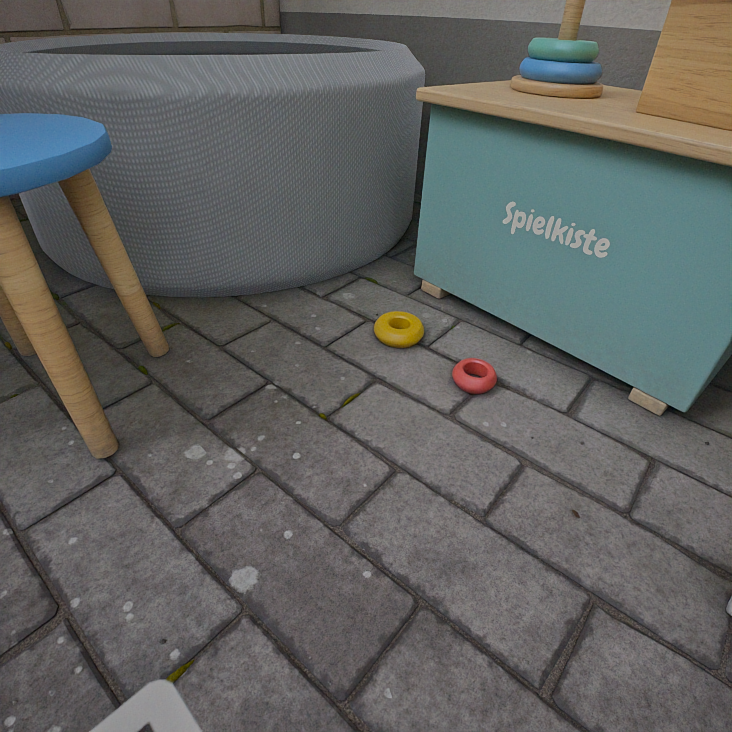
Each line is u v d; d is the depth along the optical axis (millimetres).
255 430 489
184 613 339
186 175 584
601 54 714
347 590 357
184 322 652
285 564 372
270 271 692
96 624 330
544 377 574
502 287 618
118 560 369
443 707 297
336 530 402
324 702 297
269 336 628
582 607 351
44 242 735
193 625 332
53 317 374
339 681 307
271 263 685
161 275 670
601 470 458
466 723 290
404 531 399
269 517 406
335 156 641
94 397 424
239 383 548
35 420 490
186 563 370
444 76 940
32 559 370
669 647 331
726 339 439
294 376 562
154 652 317
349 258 755
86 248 671
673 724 289
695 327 456
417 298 721
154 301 693
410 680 309
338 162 649
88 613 335
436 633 333
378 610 345
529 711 295
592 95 547
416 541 392
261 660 316
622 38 684
